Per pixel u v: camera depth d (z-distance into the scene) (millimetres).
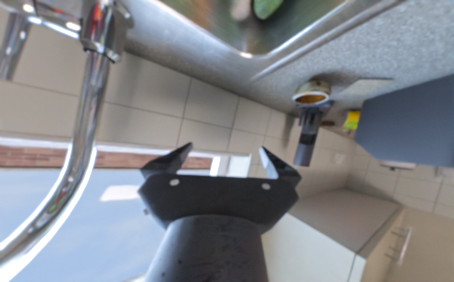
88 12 144
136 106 273
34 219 121
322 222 461
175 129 320
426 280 708
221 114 378
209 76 307
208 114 358
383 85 246
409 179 805
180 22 171
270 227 82
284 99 384
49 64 208
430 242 717
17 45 133
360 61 200
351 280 325
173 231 62
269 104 444
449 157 186
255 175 491
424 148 210
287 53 201
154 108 291
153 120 293
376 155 271
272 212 80
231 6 190
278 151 539
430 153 203
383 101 280
